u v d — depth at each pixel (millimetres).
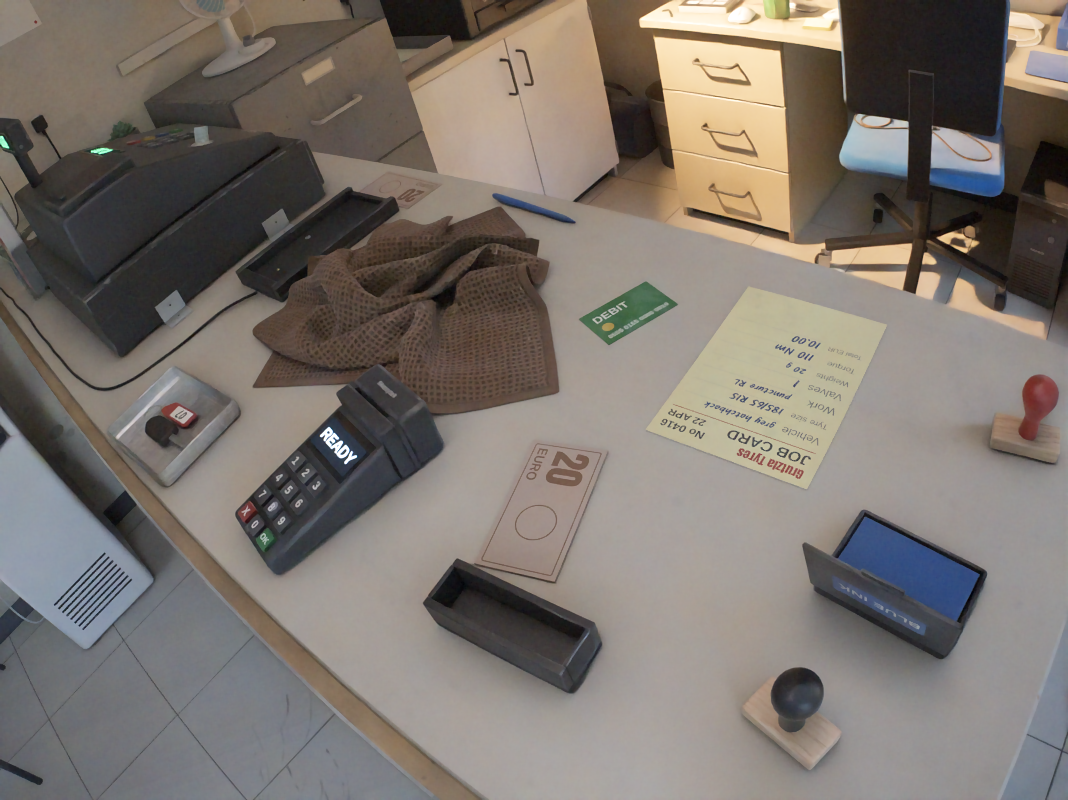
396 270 804
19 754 1543
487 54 2092
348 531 629
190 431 770
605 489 602
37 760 1523
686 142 2286
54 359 986
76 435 1902
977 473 523
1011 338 607
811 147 2190
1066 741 1086
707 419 627
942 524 502
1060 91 1337
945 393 585
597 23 2844
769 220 2283
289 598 591
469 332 779
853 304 686
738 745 431
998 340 610
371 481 628
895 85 1488
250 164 1001
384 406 638
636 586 533
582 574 551
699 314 724
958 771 375
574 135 2525
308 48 1583
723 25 1866
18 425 1493
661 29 2034
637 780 431
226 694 1593
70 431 1882
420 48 2109
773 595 501
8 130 864
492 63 2121
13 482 1458
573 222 883
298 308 882
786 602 495
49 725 1595
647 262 801
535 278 815
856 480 550
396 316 766
